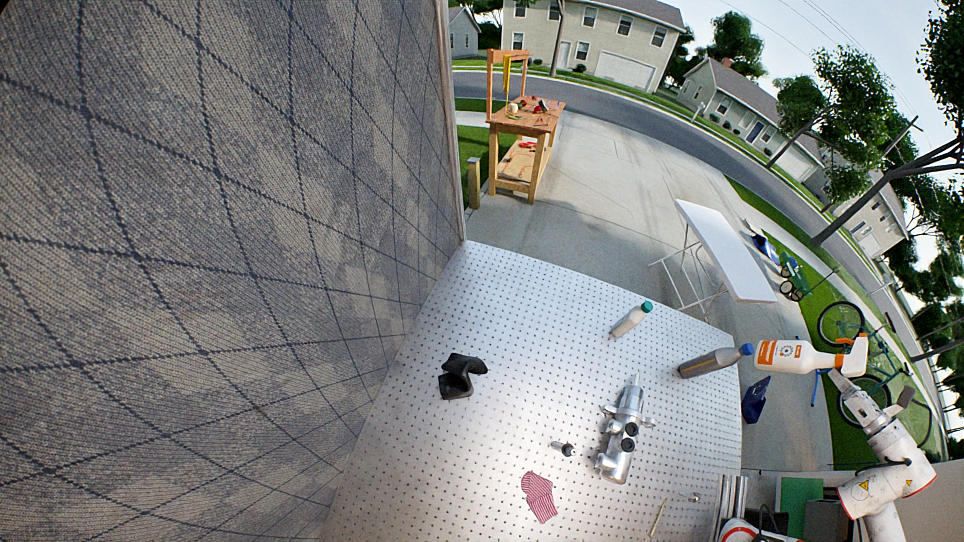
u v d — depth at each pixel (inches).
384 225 15.45
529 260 31.26
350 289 14.29
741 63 570.60
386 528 16.30
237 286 6.59
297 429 11.80
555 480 19.30
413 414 21.61
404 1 6.10
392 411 21.57
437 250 26.01
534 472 19.64
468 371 23.74
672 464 19.64
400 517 16.96
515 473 19.56
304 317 10.97
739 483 16.78
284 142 6.14
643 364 25.01
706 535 15.40
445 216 24.70
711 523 15.99
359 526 16.02
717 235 52.37
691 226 54.38
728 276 44.27
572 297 28.80
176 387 4.35
